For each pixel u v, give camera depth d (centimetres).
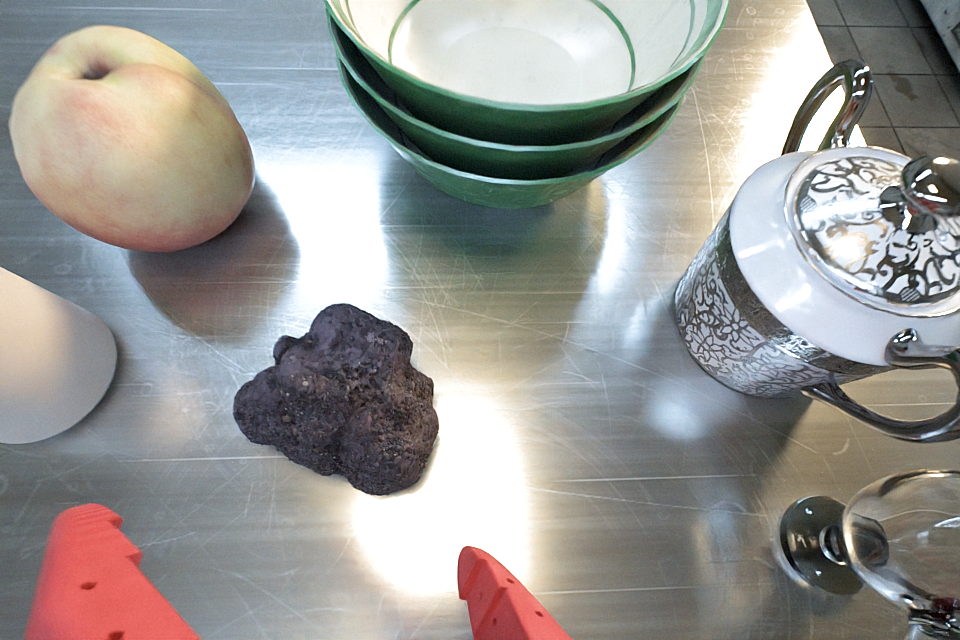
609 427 20.7
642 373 21.7
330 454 17.1
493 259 23.5
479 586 11.7
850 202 15.6
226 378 20.8
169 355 21.1
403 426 16.7
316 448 16.9
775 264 16.1
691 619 18.2
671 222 24.8
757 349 18.1
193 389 20.6
